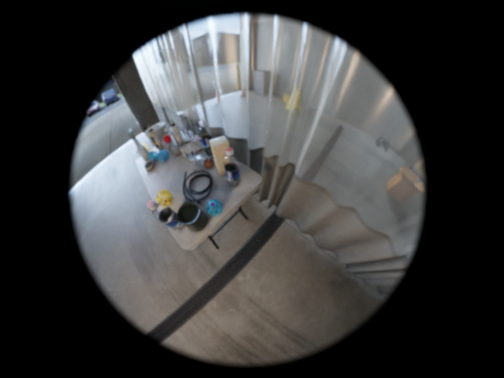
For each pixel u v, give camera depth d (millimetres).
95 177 1757
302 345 603
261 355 577
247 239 1198
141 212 1341
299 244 1151
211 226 537
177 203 600
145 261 1014
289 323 737
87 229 1123
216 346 622
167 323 697
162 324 689
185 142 902
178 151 791
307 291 890
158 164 773
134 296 788
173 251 1105
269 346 625
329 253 1073
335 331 631
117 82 1354
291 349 592
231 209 584
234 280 978
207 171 718
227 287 941
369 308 683
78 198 1444
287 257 1087
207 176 688
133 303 744
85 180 1728
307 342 614
